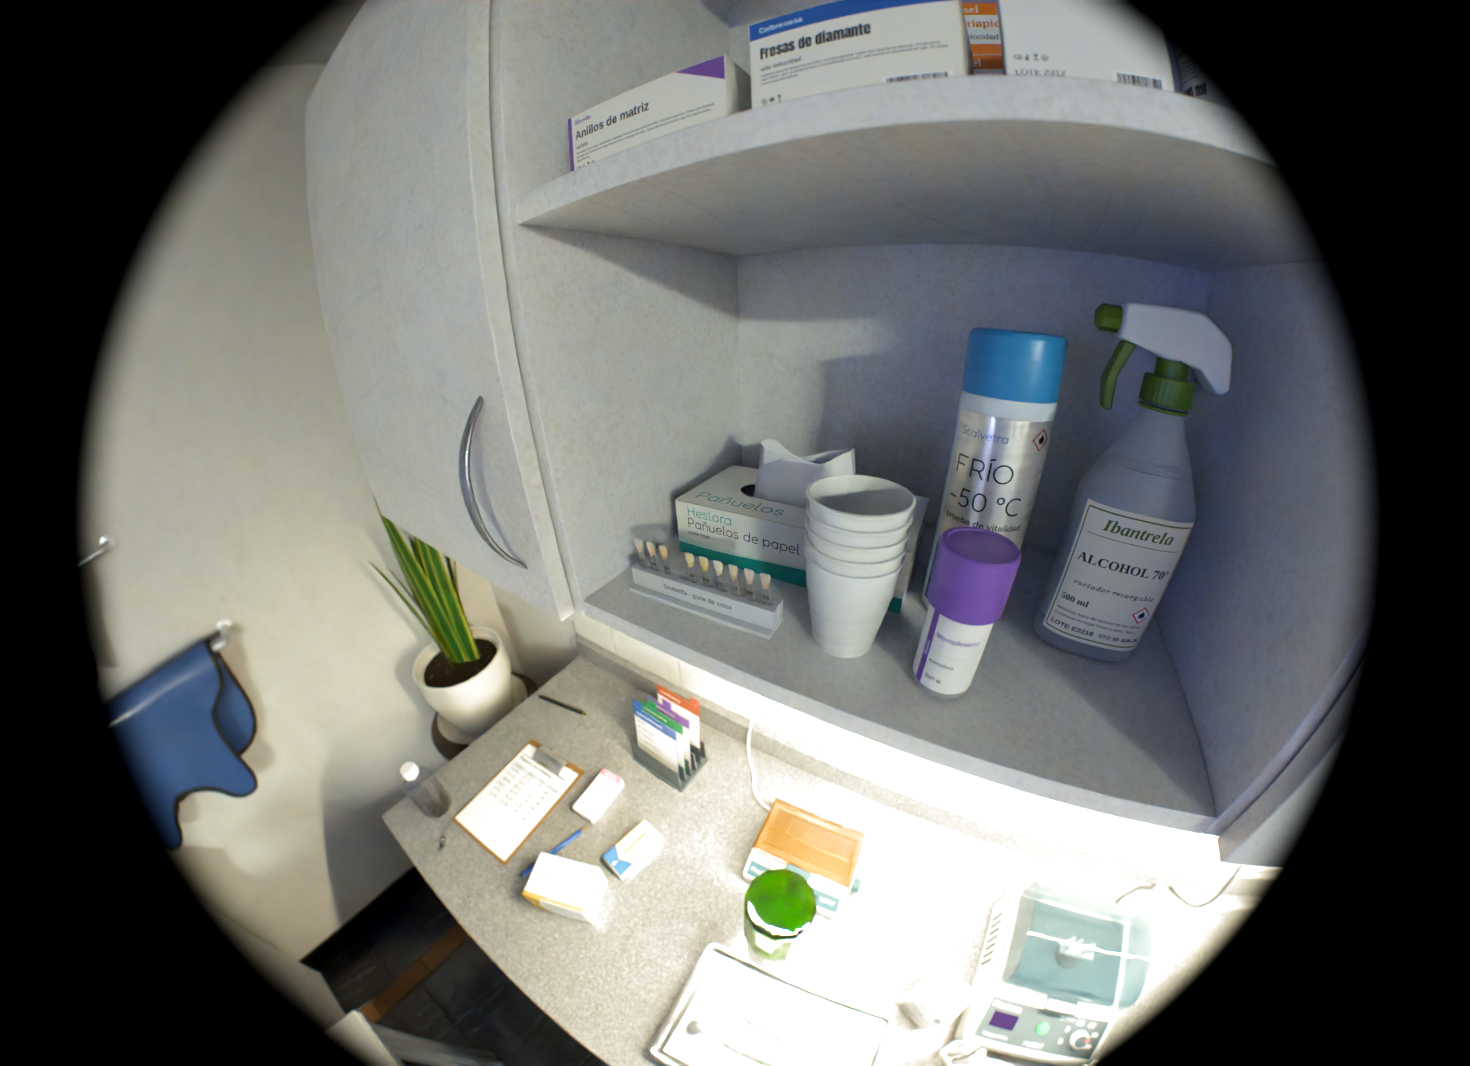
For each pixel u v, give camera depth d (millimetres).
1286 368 145
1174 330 176
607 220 258
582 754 808
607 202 217
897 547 243
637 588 374
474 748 806
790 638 314
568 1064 695
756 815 689
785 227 310
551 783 740
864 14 120
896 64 126
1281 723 114
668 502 449
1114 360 207
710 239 352
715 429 500
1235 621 180
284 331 675
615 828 668
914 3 108
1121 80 86
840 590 258
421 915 1036
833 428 487
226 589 652
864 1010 385
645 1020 394
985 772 211
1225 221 120
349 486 887
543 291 269
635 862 598
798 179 193
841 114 130
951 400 405
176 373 489
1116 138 92
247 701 670
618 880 585
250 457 671
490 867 583
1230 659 176
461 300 259
